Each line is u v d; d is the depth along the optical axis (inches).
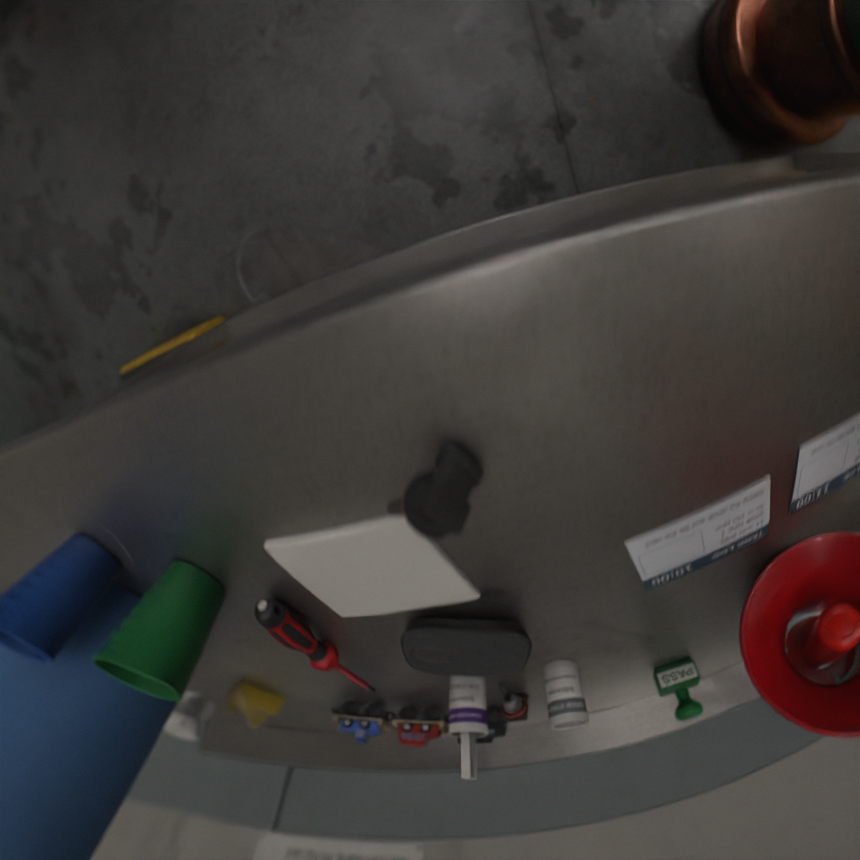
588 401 6.74
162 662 4.33
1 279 24.11
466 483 6.27
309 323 5.47
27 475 4.84
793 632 10.21
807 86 26.26
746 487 8.52
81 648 4.69
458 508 5.85
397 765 12.14
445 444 6.58
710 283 6.31
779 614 9.16
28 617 3.41
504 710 10.78
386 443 6.38
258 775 10.85
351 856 7.91
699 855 7.53
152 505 5.99
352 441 6.26
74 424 4.86
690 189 32.37
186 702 10.09
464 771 6.97
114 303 31.33
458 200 37.40
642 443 7.32
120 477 5.54
